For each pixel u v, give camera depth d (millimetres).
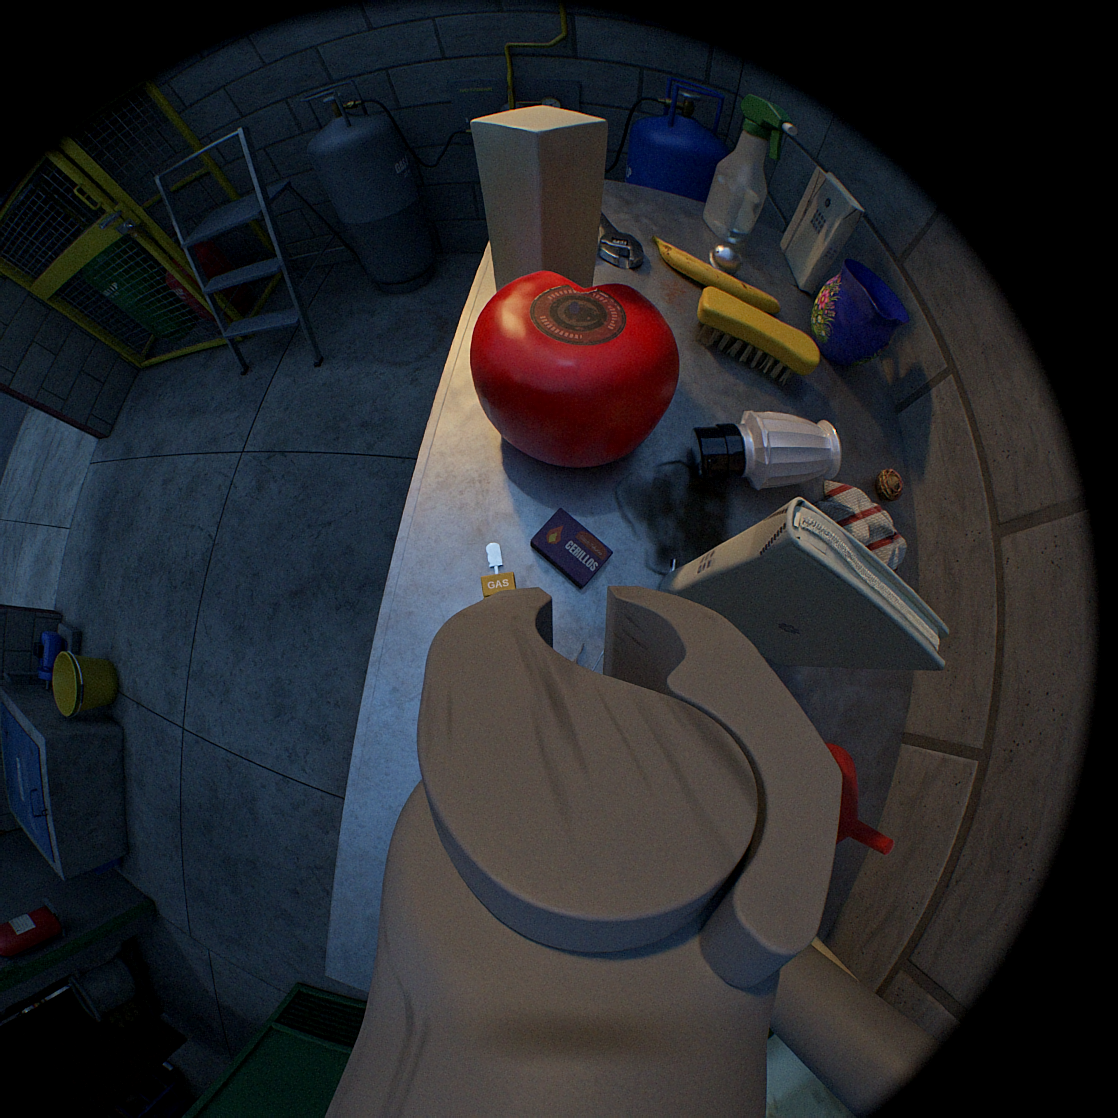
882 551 221
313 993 1163
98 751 1257
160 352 1583
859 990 61
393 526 1258
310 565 1296
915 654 111
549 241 216
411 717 315
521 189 171
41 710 1136
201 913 1310
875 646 135
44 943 652
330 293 1394
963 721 156
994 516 123
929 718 204
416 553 322
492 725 60
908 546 246
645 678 103
